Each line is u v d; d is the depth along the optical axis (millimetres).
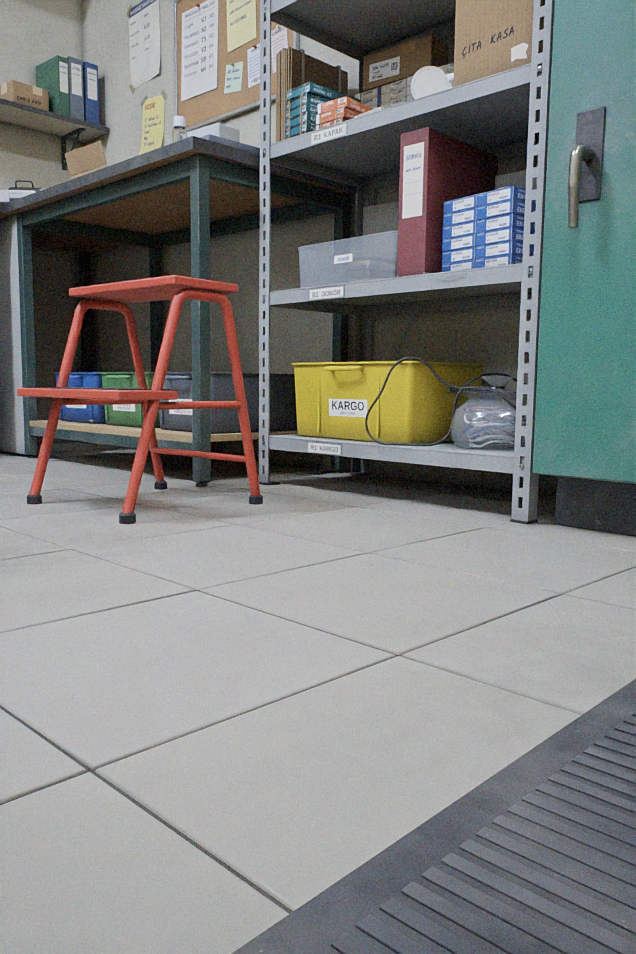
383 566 1145
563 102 1356
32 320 2631
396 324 2220
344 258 1858
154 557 1183
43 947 366
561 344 1393
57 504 1684
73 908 393
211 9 2662
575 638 827
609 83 1297
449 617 895
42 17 3154
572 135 1349
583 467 1382
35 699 650
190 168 1912
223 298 1590
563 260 1378
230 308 1606
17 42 3093
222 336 2780
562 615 911
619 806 488
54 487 1949
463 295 1982
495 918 385
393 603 950
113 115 3164
